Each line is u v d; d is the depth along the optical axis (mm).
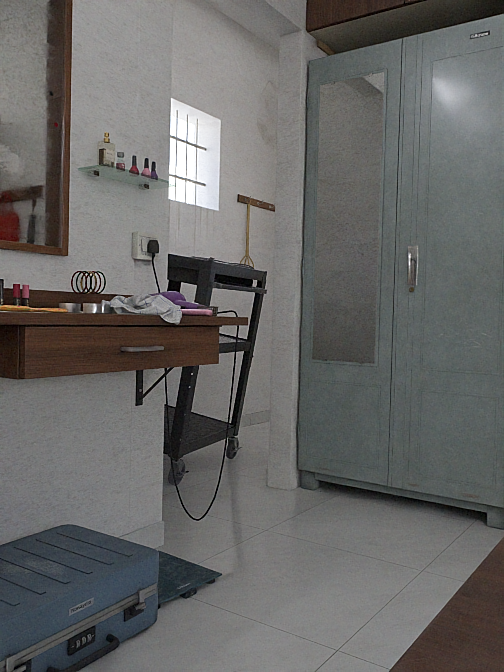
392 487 2684
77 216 1829
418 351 2581
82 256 1850
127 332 1470
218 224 4198
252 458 3525
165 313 1563
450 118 2499
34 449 1737
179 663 1445
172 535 2273
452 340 2502
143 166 2043
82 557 1565
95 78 1866
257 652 1500
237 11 4126
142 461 2090
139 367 1507
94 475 1920
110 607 1464
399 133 2620
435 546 2232
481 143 2432
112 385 1967
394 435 2643
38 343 1268
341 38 2917
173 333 1603
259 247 4612
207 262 2779
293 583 1892
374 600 1793
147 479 2113
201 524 2399
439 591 1864
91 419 1901
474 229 2450
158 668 1422
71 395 1836
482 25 2427
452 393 2502
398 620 1678
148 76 2047
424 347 2566
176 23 3787
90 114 1855
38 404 1742
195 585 1805
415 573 1991
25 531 1723
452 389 2503
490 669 264
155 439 2138
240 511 2570
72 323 1330
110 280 1944
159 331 1560
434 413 2545
